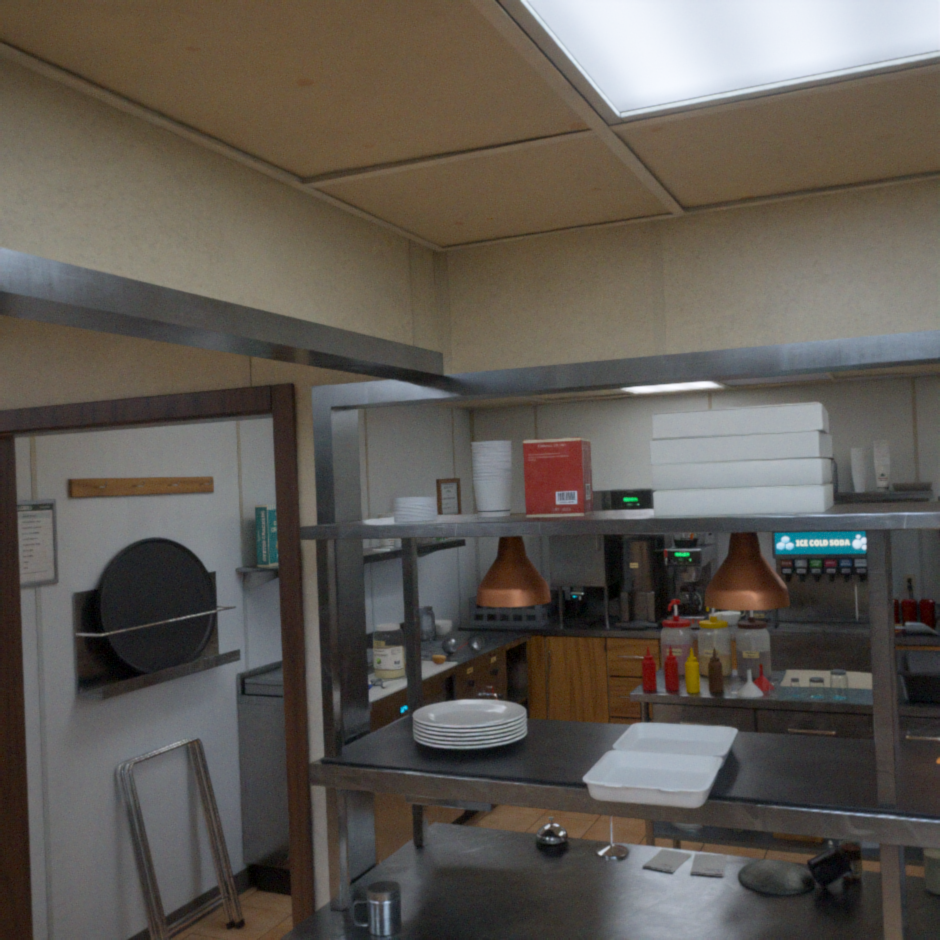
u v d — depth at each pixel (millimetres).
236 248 1590
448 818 5012
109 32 1152
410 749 2277
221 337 1584
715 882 2298
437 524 2082
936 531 6023
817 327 1944
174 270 1453
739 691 4224
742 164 1754
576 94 1378
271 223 1681
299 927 2152
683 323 2050
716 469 1939
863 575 5954
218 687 4539
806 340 1952
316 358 1885
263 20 1132
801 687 4316
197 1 1082
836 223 1928
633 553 6203
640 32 1218
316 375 2412
